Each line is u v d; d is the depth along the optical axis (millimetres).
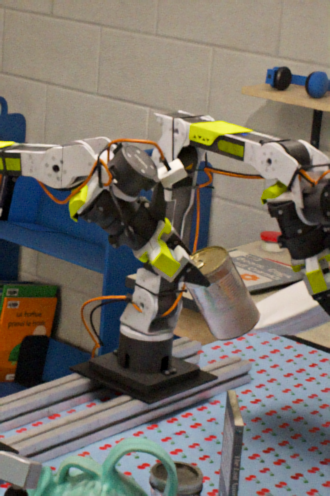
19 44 4131
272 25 3464
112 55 3865
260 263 3250
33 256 4199
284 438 2296
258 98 3522
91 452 2200
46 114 4089
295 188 2041
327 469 2193
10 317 3941
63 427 2189
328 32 3349
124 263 3431
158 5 3728
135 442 1748
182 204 2311
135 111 3828
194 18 3640
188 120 2262
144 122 3809
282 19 3441
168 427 2310
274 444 2271
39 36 4066
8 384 3962
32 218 4011
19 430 2265
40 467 1454
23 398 2307
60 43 4007
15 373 4001
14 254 4187
